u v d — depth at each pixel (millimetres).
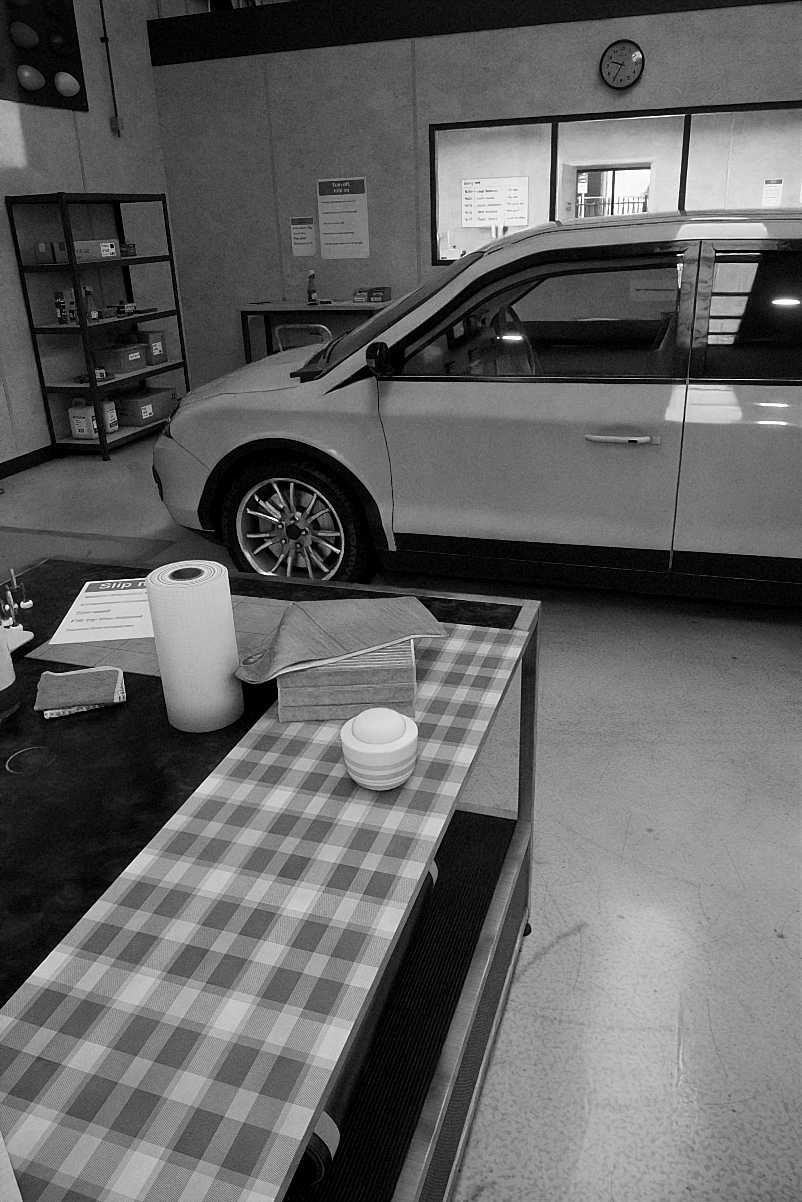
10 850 1045
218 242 7310
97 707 1345
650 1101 1586
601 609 3569
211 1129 709
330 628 1378
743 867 2145
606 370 4497
